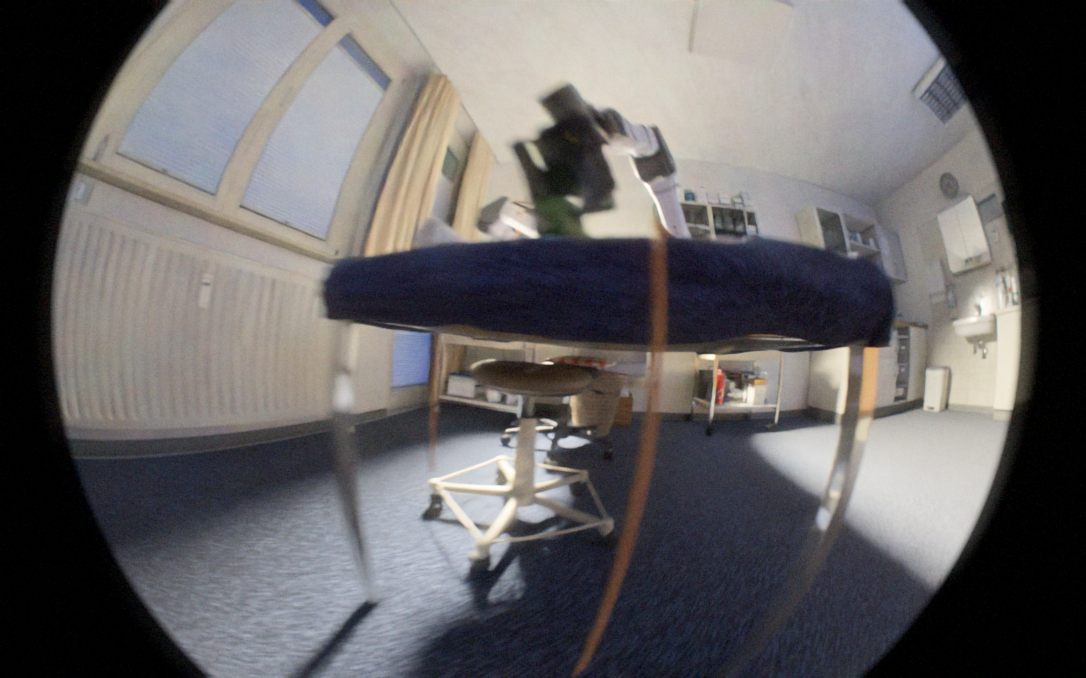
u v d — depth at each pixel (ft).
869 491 1.159
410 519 1.985
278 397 2.421
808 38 1.496
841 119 2.840
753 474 2.835
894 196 3.425
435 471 3.132
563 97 0.951
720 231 6.533
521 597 1.239
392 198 4.343
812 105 3.130
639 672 0.523
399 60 4.120
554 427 4.561
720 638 0.589
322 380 3.202
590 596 1.247
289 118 2.337
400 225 4.557
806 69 2.286
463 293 0.717
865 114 2.048
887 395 3.151
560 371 2.098
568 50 4.227
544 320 0.704
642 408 6.971
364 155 4.125
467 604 1.108
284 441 2.605
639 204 7.652
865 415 0.393
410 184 4.661
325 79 2.629
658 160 1.701
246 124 1.665
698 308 0.555
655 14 2.803
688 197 6.769
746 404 5.025
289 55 1.717
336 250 3.964
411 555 1.493
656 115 5.860
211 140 1.236
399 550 1.511
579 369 2.316
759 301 0.505
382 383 4.993
